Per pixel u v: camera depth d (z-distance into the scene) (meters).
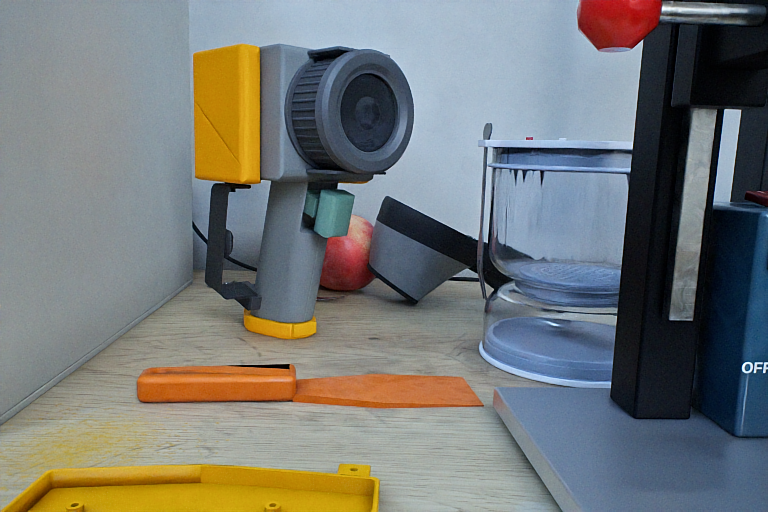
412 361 0.467
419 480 0.296
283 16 0.767
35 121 0.366
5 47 0.335
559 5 0.776
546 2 0.775
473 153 0.799
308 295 0.507
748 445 0.309
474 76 0.785
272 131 0.450
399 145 0.457
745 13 0.244
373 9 0.769
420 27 0.774
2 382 0.340
